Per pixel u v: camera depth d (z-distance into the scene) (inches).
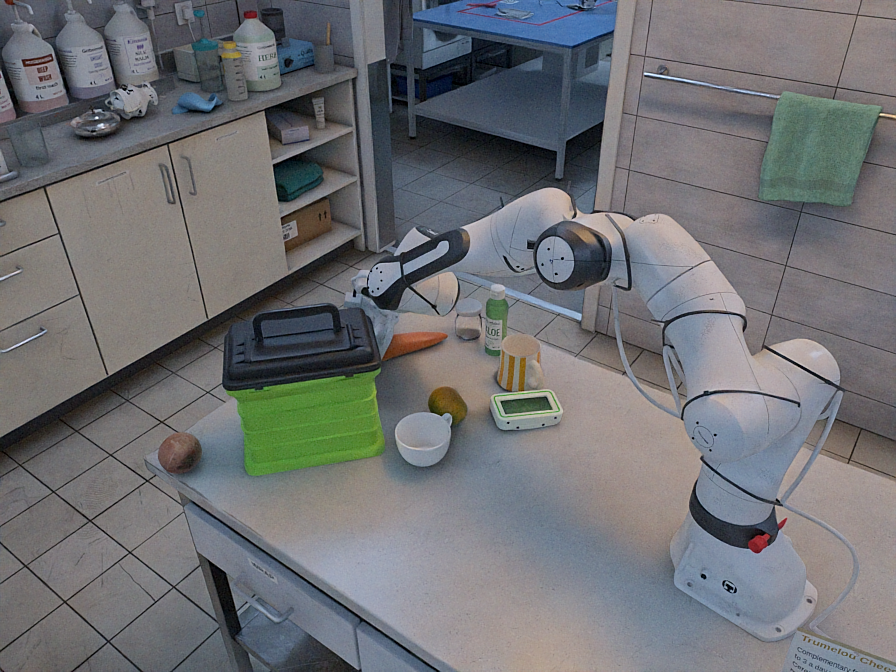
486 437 56.10
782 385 37.46
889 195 87.23
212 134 106.91
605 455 54.47
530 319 125.77
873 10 79.79
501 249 47.67
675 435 56.22
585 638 42.29
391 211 143.87
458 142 195.18
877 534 48.38
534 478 52.59
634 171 105.15
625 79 99.20
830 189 87.26
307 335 50.21
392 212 144.24
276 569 50.81
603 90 202.56
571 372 62.68
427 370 62.97
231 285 119.44
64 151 94.46
